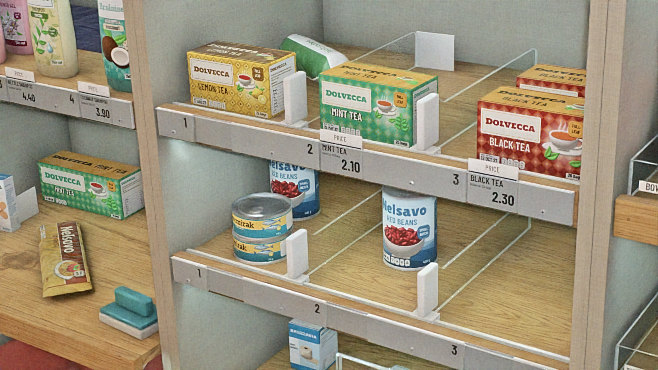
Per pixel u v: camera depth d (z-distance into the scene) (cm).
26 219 206.4
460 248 156.5
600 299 117.9
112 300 175.9
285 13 167.5
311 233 162.8
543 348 131.0
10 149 209.7
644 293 130.5
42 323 169.9
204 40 152.6
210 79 146.8
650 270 130.7
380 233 162.0
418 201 146.7
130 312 167.4
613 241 116.2
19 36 174.7
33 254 192.5
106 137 215.9
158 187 151.3
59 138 219.7
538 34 156.2
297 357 177.6
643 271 128.3
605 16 106.7
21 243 196.8
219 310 167.8
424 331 133.4
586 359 121.6
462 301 142.3
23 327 171.7
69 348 166.7
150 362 215.1
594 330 119.7
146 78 145.2
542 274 148.3
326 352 176.8
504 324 136.5
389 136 132.9
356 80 133.1
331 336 177.4
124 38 152.4
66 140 221.4
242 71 143.2
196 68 147.6
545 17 154.7
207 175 159.0
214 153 159.3
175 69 148.7
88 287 176.9
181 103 148.1
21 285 181.8
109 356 161.7
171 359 162.8
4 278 184.4
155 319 165.4
